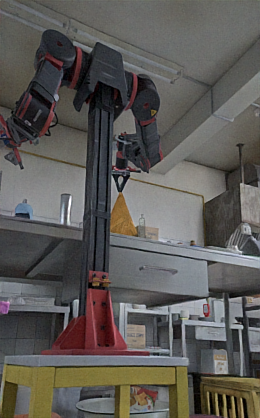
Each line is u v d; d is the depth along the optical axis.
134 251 1.317
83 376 0.749
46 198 4.514
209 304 5.240
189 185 5.585
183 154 4.849
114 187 4.983
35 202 4.442
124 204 1.627
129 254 1.305
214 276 1.916
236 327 4.561
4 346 3.946
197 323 4.323
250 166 5.504
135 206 5.064
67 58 1.039
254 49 3.567
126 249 1.304
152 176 5.313
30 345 4.057
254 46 3.573
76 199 4.689
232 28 3.413
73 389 3.597
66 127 4.866
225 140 5.117
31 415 0.697
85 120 4.732
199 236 5.444
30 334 4.081
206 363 4.615
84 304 0.952
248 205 4.931
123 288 1.266
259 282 2.024
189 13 3.267
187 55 3.696
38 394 0.699
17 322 4.050
